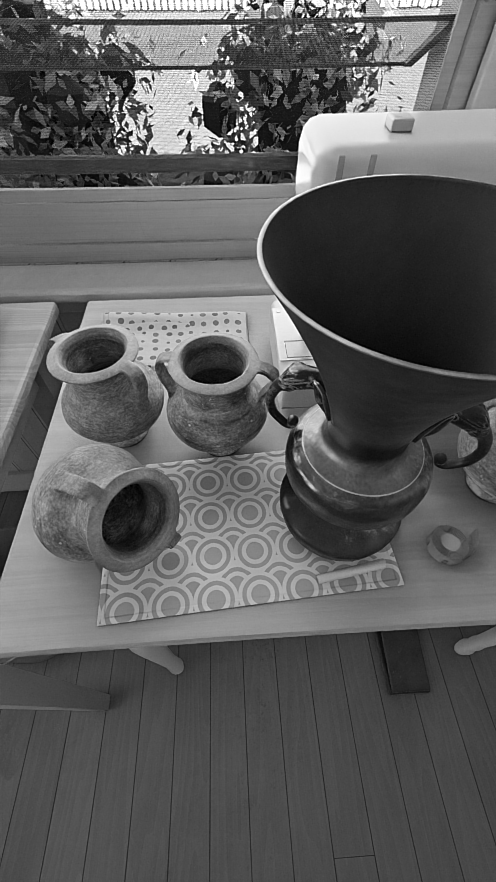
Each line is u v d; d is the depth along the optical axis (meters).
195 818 0.817
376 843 0.797
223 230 0.668
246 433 0.395
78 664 0.979
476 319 0.249
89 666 0.977
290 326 0.486
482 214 0.238
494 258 0.239
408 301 0.271
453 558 0.372
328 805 0.829
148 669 0.973
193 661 0.983
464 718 0.917
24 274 0.666
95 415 0.390
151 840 0.799
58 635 0.346
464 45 0.505
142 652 0.626
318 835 0.803
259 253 0.189
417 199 0.247
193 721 0.911
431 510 0.418
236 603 0.360
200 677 0.962
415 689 0.925
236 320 0.588
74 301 0.655
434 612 0.358
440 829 0.810
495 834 0.807
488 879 0.771
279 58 1.910
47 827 0.811
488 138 0.301
